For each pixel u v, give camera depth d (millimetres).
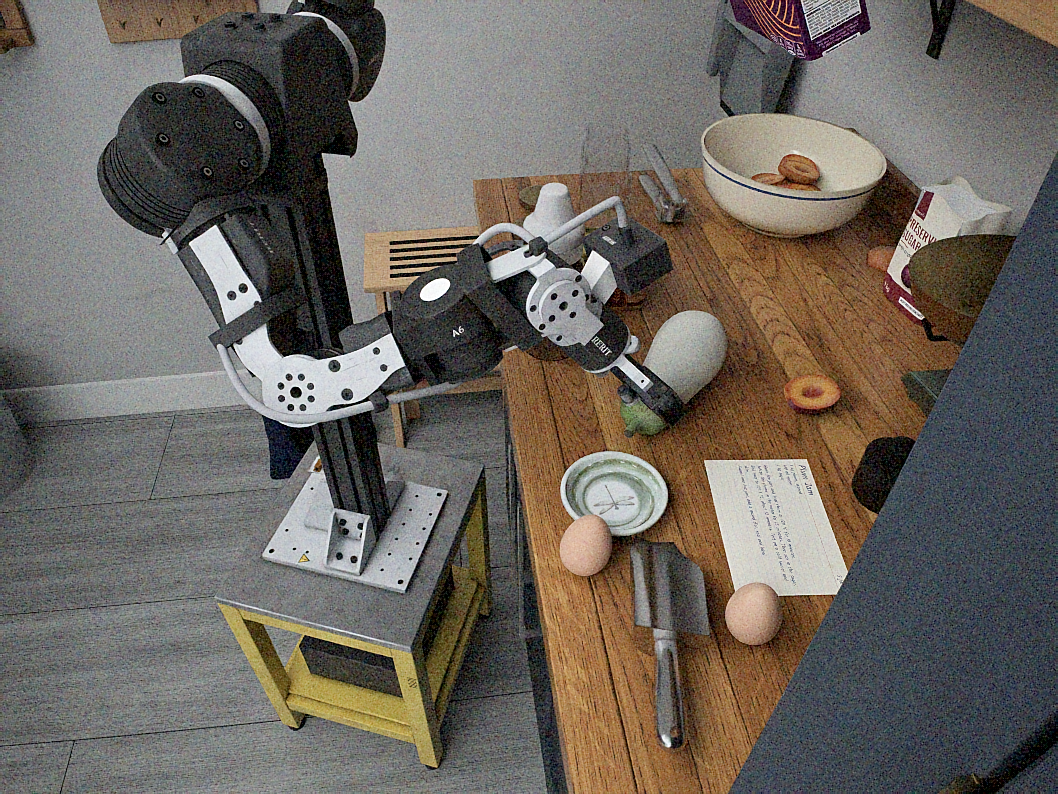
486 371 622
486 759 1382
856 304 916
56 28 1389
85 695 1455
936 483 117
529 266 579
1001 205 804
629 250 607
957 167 944
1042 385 93
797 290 936
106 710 1433
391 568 1129
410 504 1221
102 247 1718
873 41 1097
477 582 1499
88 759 1361
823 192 910
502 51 1550
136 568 1682
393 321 593
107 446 1963
